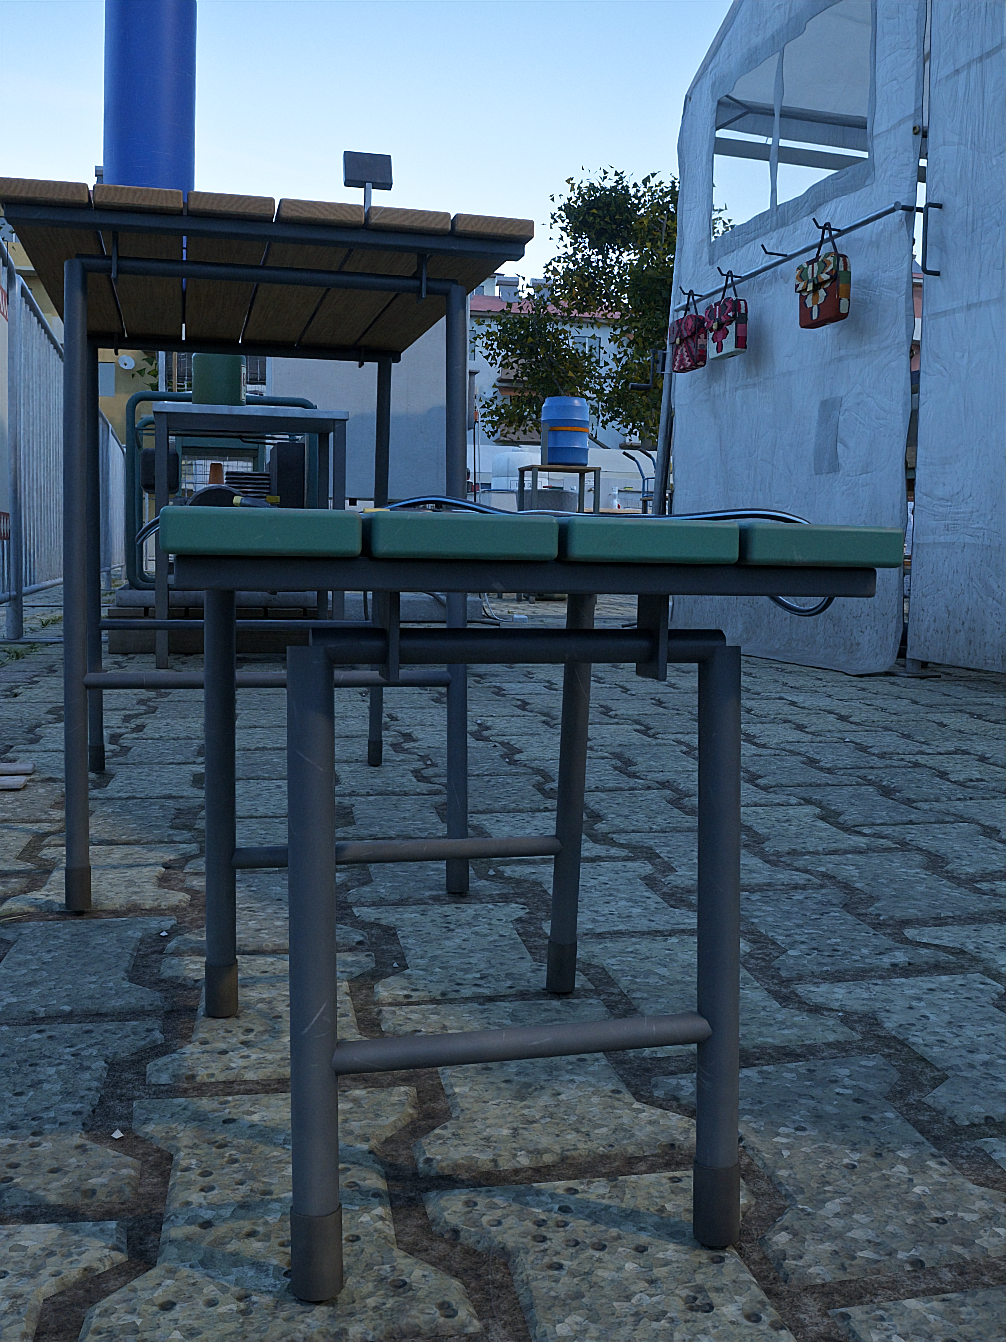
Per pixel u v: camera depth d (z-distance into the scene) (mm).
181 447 5920
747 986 821
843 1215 531
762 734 2011
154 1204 534
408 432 4964
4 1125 597
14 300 3461
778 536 454
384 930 936
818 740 1953
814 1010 783
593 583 450
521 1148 590
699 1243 508
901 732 2084
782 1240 511
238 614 3339
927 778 1625
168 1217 521
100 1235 502
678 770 1663
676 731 2026
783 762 1737
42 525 4387
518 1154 583
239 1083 661
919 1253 501
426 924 950
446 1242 511
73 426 945
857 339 3243
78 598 949
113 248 946
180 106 998
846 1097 651
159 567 2866
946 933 944
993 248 2689
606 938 925
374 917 965
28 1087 641
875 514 3186
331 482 4905
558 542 445
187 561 412
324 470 3286
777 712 2303
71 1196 534
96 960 846
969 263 2775
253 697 2374
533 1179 566
